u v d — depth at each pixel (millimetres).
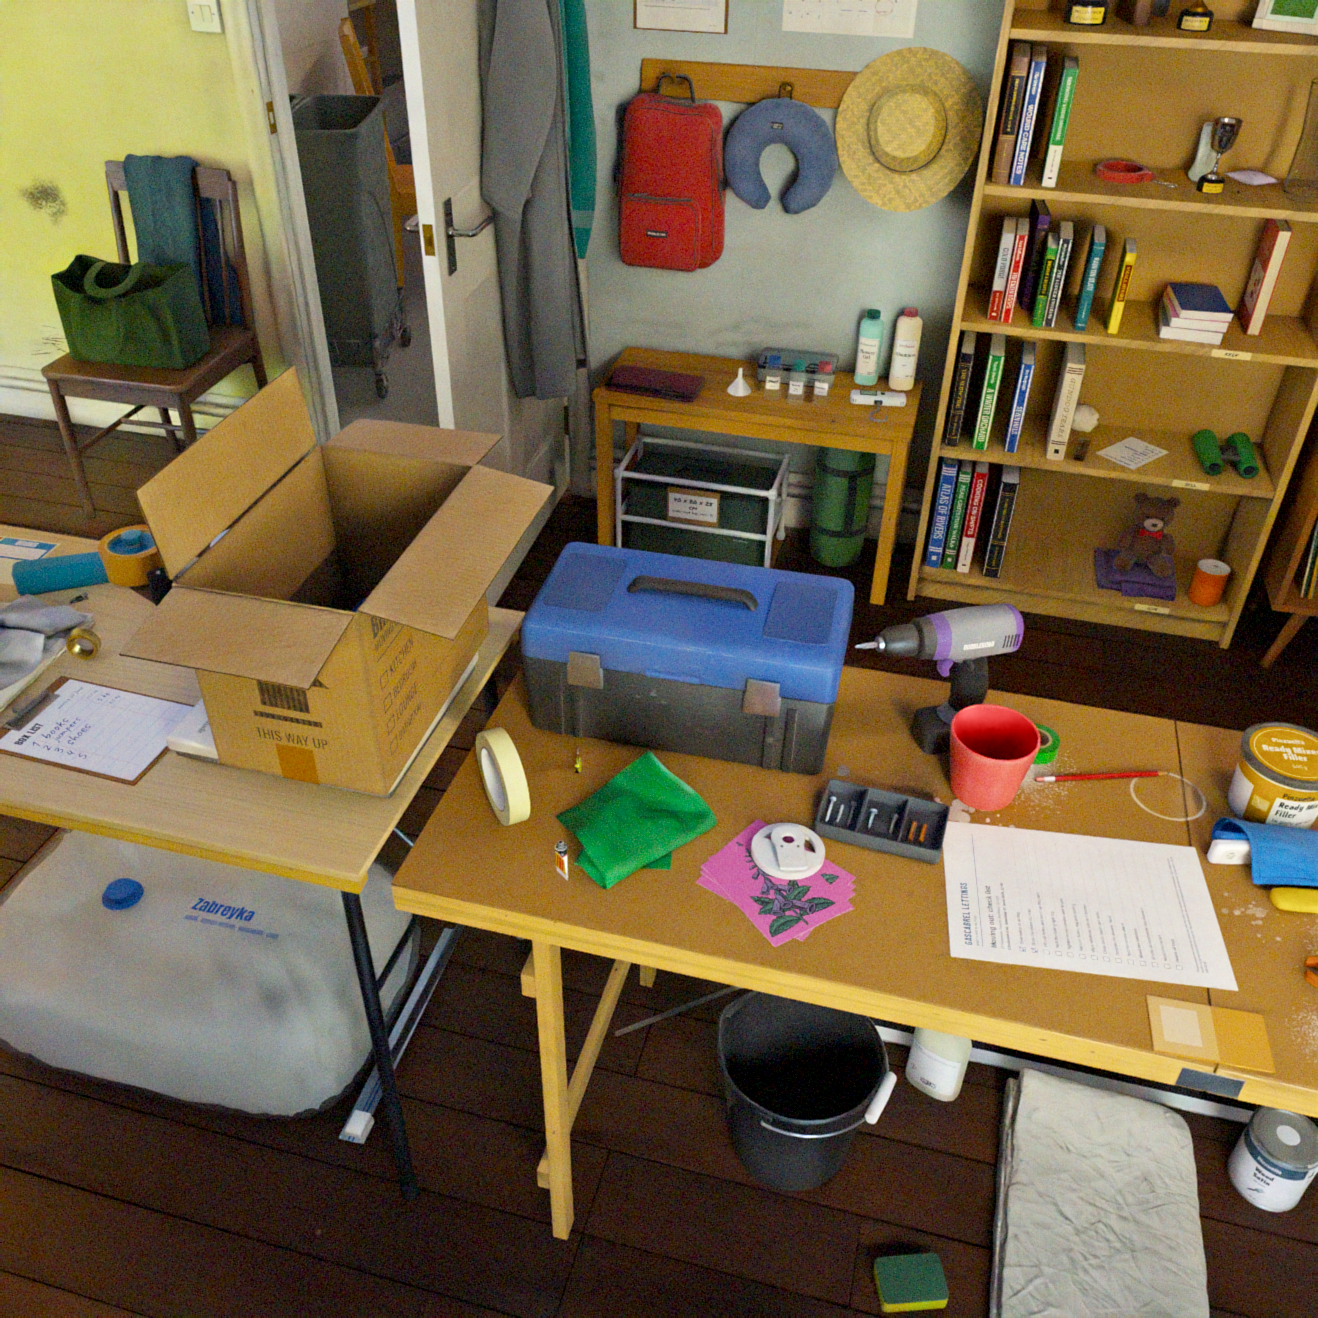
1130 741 1591
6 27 3265
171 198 3308
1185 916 1346
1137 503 3155
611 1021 2110
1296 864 1378
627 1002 2143
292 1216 1820
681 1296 1732
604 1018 1911
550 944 1403
